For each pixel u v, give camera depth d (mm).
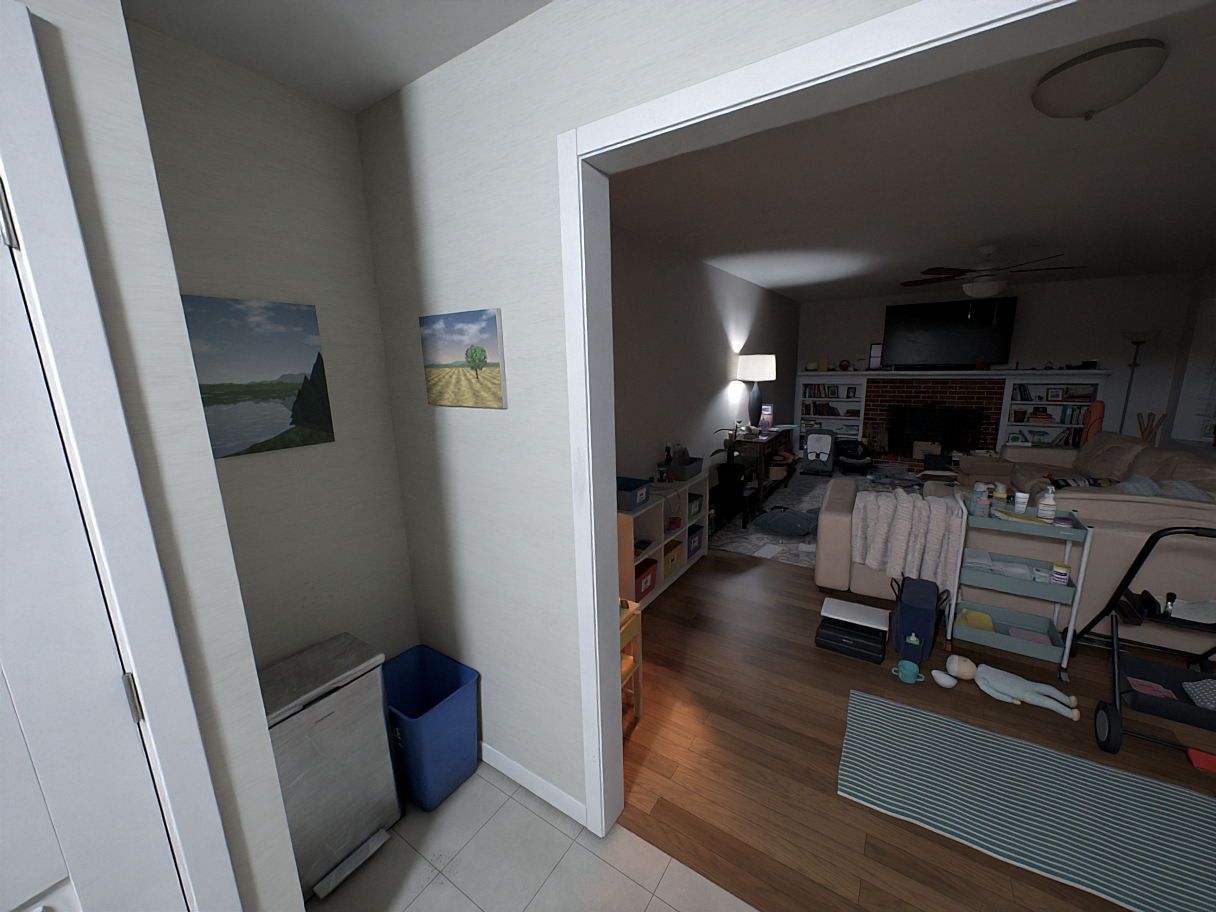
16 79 621
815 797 1697
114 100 705
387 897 1407
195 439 821
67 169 674
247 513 1443
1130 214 2976
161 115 1207
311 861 1392
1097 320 5611
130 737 785
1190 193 2600
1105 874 1415
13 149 624
